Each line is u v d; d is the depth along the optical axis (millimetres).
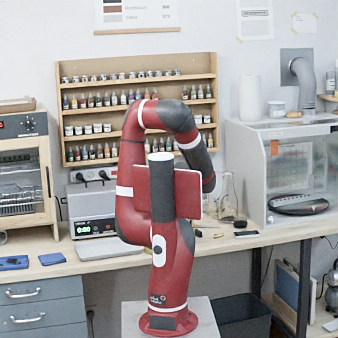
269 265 3312
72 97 2733
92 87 2790
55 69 2692
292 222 2684
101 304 3066
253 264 3205
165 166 1806
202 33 2892
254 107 2842
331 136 3036
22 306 2280
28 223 2496
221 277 3238
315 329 2841
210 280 3222
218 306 3002
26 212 2574
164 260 1868
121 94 2839
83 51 2745
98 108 2748
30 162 2580
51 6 2652
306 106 2987
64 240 2599
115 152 2840
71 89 2763
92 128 2835
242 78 2823
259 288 3228
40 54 2689
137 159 2009
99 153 2828
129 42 2799
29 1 2617
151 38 2825
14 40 2639
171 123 1929
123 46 2795
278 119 2901
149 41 2826
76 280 2322
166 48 2858
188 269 1903
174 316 1884
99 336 3106
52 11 2659
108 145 2877
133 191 1943
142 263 2371
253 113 2848
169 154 1829
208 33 2901
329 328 2832
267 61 3026
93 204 2560
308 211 2739
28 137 2417
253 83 2813
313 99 2980
